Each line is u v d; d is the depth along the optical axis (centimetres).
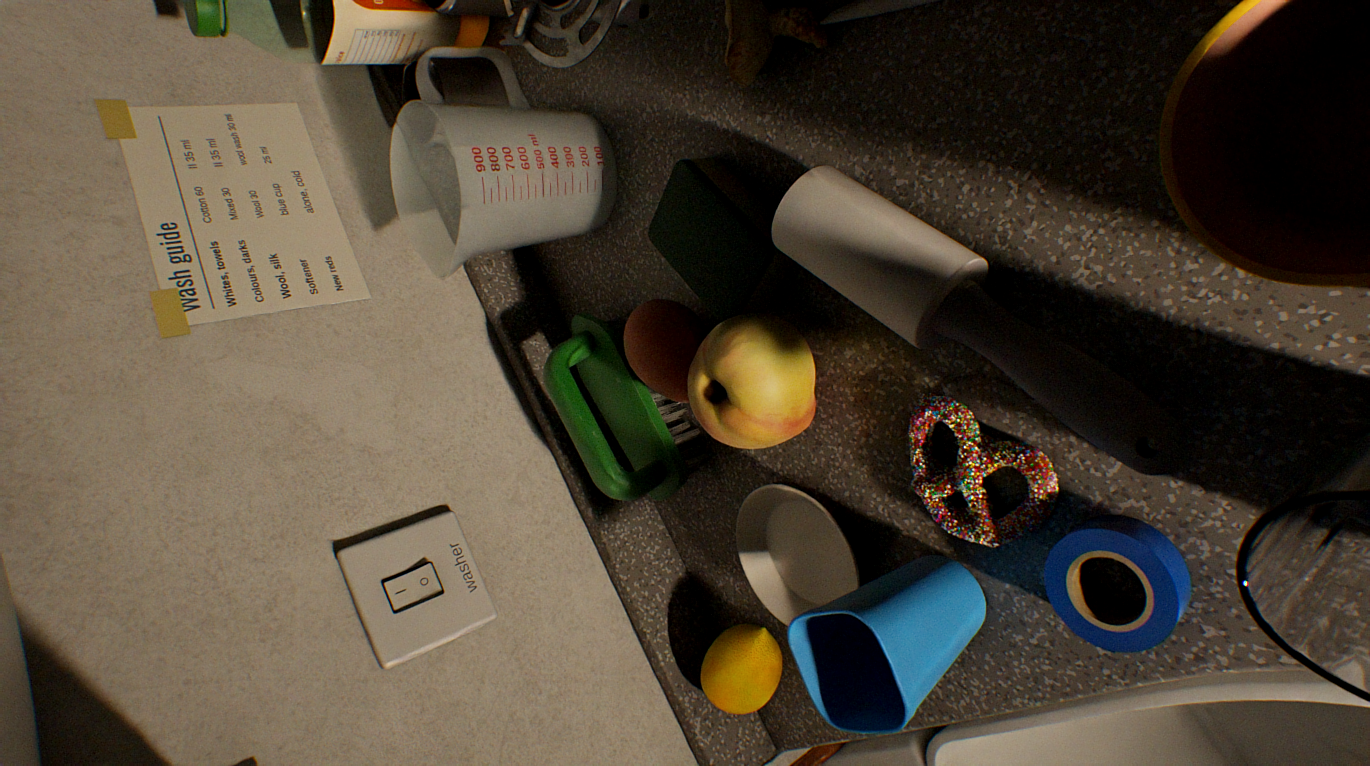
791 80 44.2
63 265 51.6
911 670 36.0
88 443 47.4
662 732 57.1
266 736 44.9
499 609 55.6
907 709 35.0
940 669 37.6
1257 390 29.9
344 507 53.7
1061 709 44.2
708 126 49.9
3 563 41.5
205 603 46.6
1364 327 27.4
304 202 63.3
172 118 60.7
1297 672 35.8
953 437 41.4
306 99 68.4
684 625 60.2
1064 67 32.8
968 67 36.2
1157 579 32.7
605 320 60.5
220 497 50.0
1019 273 36.7
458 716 50.9
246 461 51.9
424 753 48.8
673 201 49.4
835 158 43.1
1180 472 32.8
